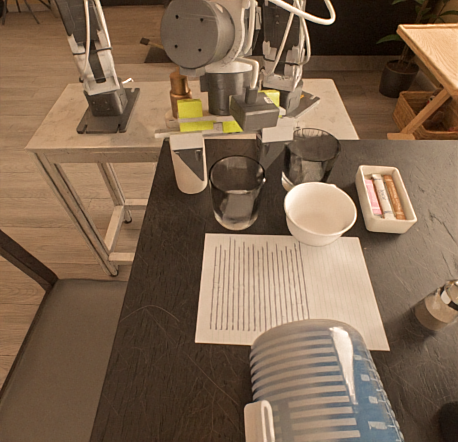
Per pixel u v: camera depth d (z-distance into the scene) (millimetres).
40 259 1337
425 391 342
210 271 448
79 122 793
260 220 506
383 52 2222
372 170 535
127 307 416
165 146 638
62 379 617
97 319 694
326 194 480
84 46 681
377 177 529
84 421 569
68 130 788
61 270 1299
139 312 411
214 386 351
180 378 358
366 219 484
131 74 2423
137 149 742
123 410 338
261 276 440
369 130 1871
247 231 493
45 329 684
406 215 478
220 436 321
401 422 324
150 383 355
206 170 587
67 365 634
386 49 2205
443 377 350
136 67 2500
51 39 2944
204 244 479
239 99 339
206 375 359
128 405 341
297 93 771
